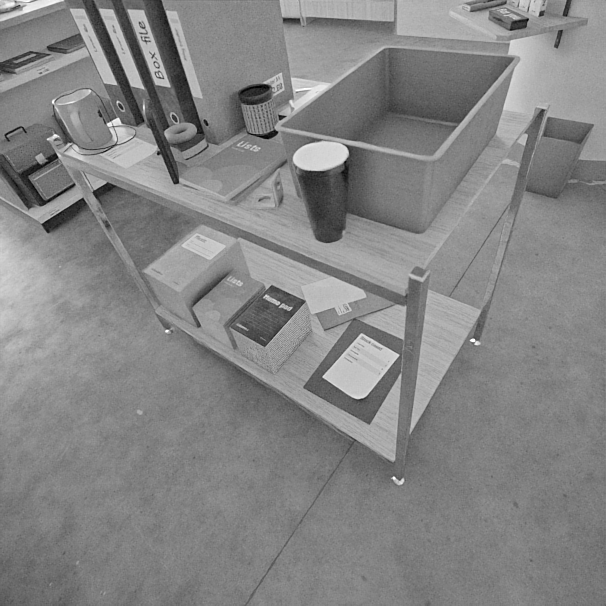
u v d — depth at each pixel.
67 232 2.354
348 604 1.040
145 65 0.992
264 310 1.323
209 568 1.134
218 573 1.123
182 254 1.506
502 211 1.984
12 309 1.968
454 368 1.452
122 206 2.464
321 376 1.310
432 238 0.684
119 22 0.912
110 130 1.162
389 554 1.101
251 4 0.917
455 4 3.458
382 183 0.656
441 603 1.017
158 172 0.958
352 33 4.109
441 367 1.282
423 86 0.908
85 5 0.939
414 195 0.636
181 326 1.538
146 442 1.413
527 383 1.377
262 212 0.796
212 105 0.947
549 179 1.949
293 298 1.342
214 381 1.546
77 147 1.114
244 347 1.335
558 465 1.194
